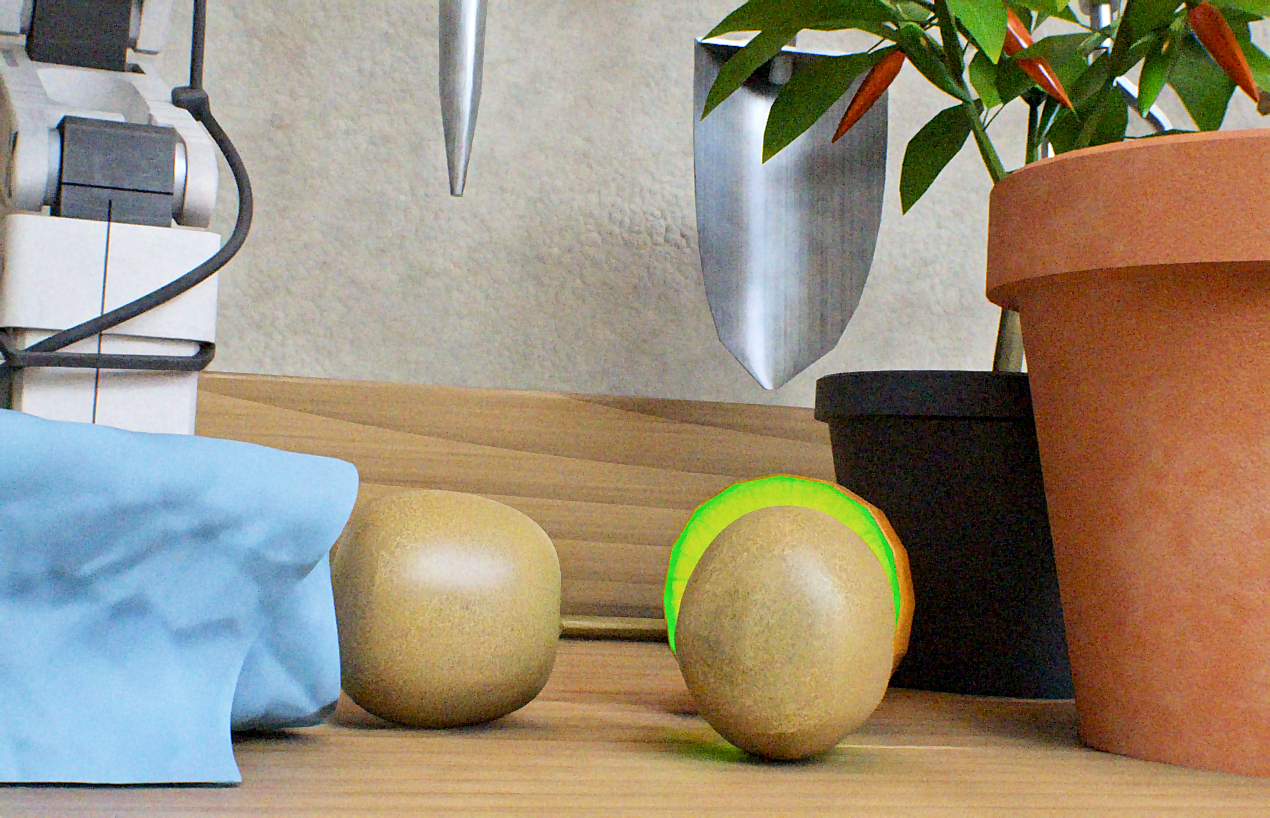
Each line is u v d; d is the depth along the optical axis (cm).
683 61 71.6
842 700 34.5
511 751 35.5
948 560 51.4
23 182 48.6
